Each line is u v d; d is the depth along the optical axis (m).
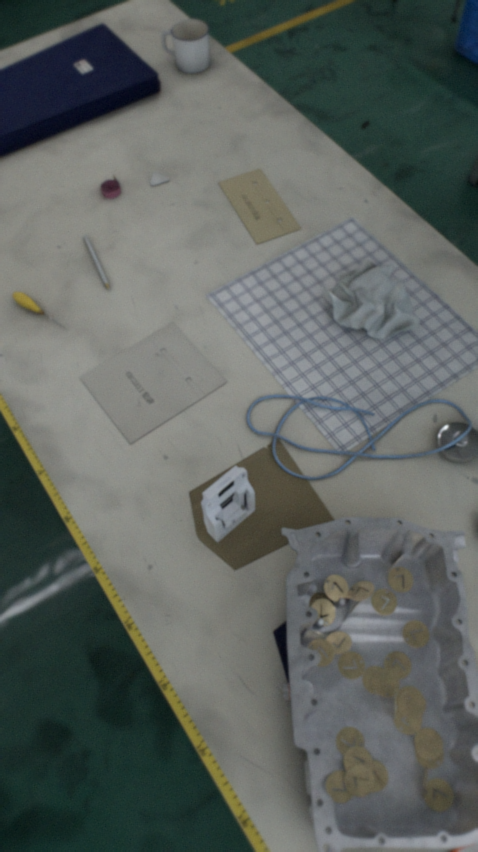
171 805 1.597
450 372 1.164
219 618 0.971
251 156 1.455
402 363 1.177
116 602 0.987
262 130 1.497
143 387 1.168
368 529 0.927
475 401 1.135
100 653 1.777
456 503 1.046
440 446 1.079
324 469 1.082
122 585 0.999
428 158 2.678
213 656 0.945
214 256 1.315
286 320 1.231
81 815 1.592
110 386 1.172
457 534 0.933
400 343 1.198
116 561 1.018
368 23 3.154
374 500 1.053
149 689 1.729
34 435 1.130
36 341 1.227
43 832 1.577
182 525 1.043
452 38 3.076
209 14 3.233
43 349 1.218
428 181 2.613
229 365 1.187
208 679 0.930
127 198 1.403
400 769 0.862
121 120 1.530
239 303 1.254
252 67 3.011
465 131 2.752
